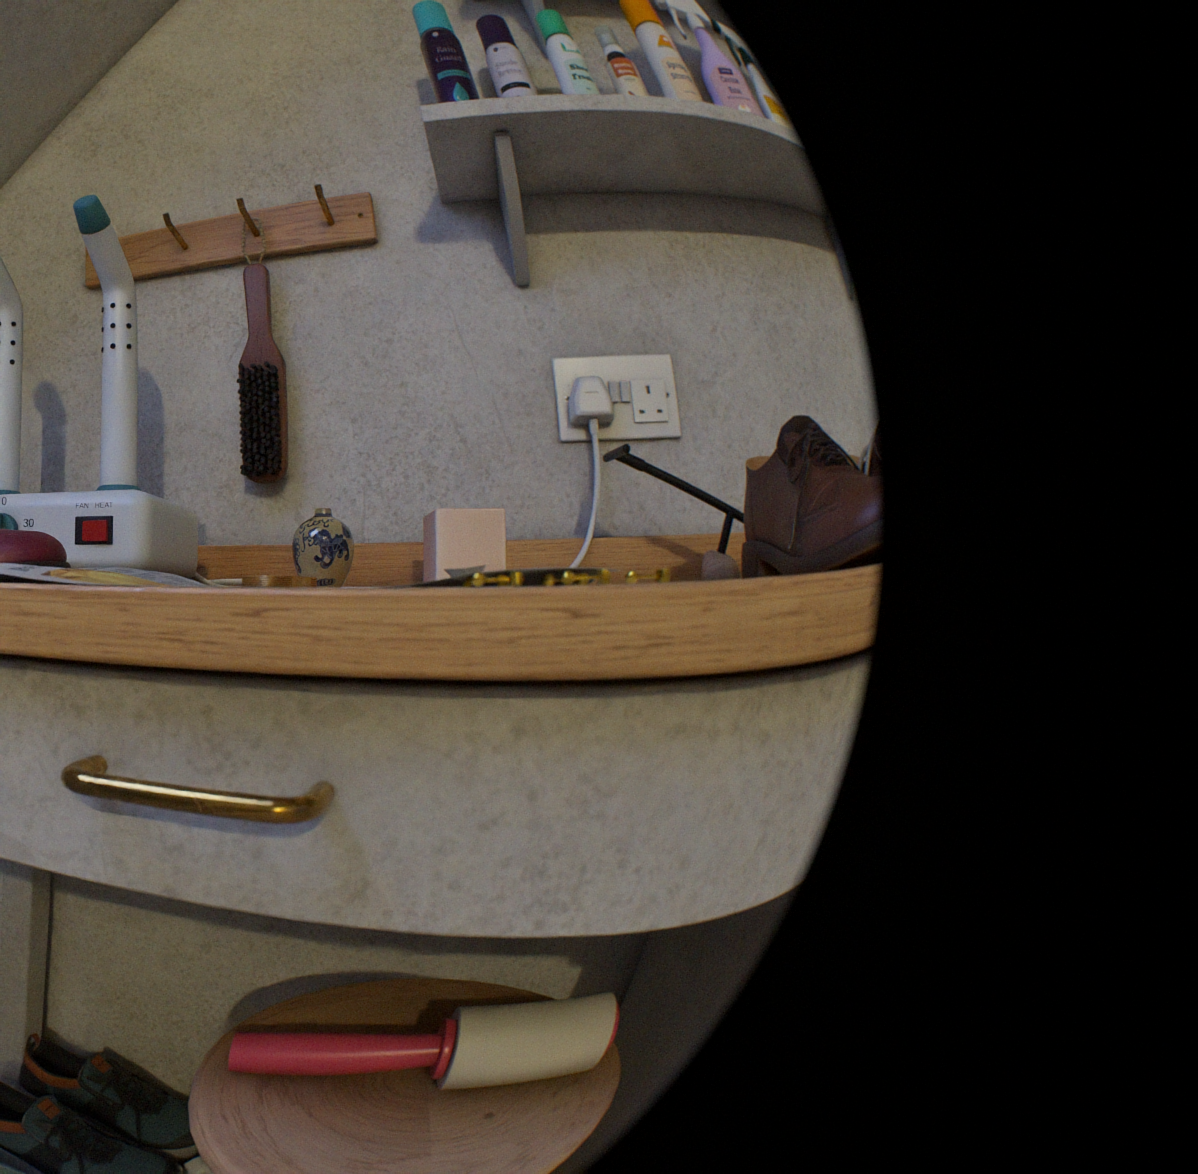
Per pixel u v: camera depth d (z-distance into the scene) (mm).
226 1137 270
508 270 643
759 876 129
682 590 166
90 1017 832
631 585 180
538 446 620
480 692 222
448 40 566
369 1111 269
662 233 528
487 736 218
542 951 537
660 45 416
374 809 238
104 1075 711
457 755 224
